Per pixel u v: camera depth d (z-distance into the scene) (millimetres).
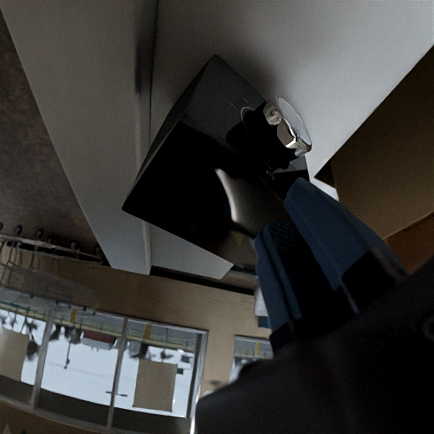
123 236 399
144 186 109
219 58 119
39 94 123
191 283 3147
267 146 119
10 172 1221
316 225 51
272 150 120
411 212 211
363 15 67
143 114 168
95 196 282
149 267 579
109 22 78
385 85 106
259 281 74
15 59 483
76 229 2140
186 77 143
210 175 101
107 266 2910
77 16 70
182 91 158
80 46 91
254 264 188
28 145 997
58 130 166
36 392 2265
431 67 140
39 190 1473
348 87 121
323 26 83
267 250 73
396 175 233
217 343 3008
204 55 122
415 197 203
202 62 129
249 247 161
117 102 143
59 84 118
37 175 1290
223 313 3145
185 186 107
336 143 182
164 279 3066
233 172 100
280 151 119
